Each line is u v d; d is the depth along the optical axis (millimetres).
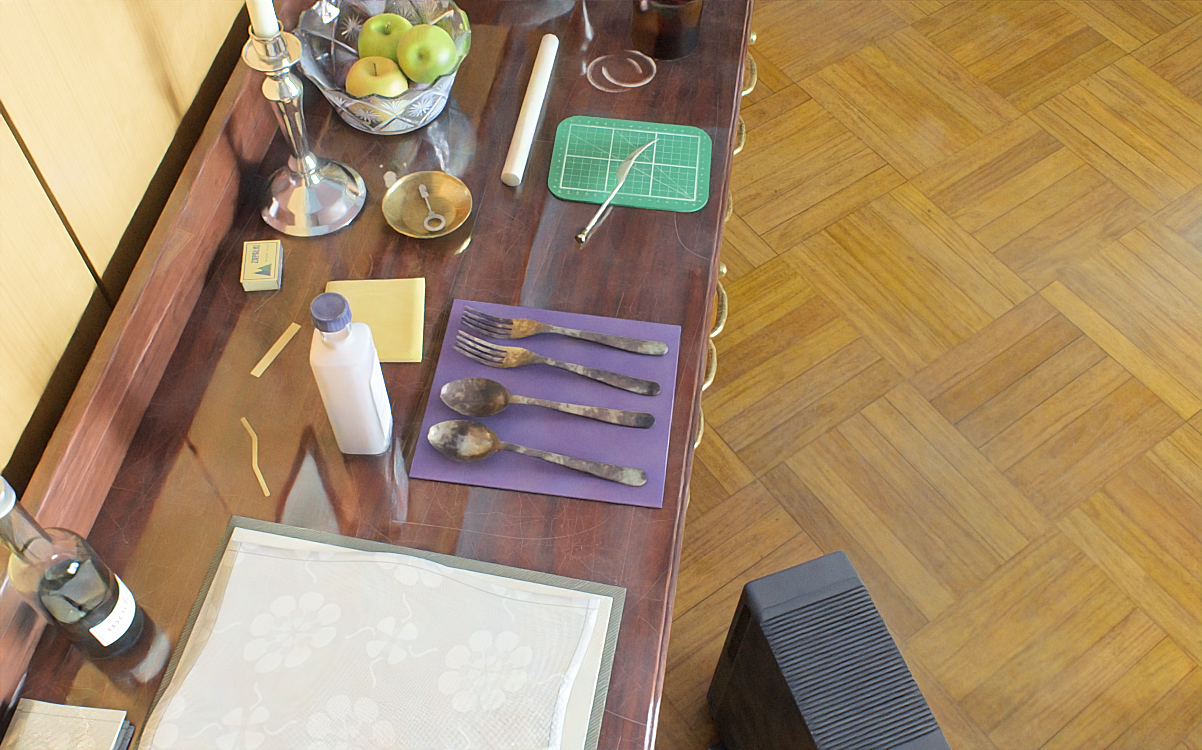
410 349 1099
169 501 1004
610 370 1100
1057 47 2786
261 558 962
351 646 922
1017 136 2601
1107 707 1850
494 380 1088
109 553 974
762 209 2441
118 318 995
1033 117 2640
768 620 1402
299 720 887
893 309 2300
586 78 1338
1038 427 2153
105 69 978
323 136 1267
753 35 1451
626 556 992
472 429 1046
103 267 1025
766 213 2435
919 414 2159
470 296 1147
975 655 1891
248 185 1210
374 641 925
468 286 1155
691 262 1184
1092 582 1975
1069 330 2288
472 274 1164
